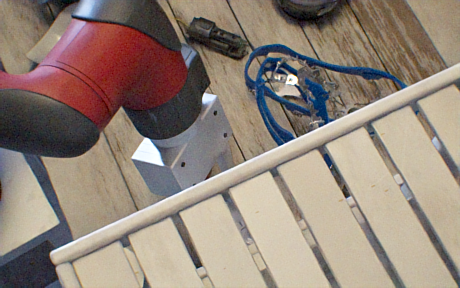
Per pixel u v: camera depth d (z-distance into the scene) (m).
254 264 0.615
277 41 1.378
